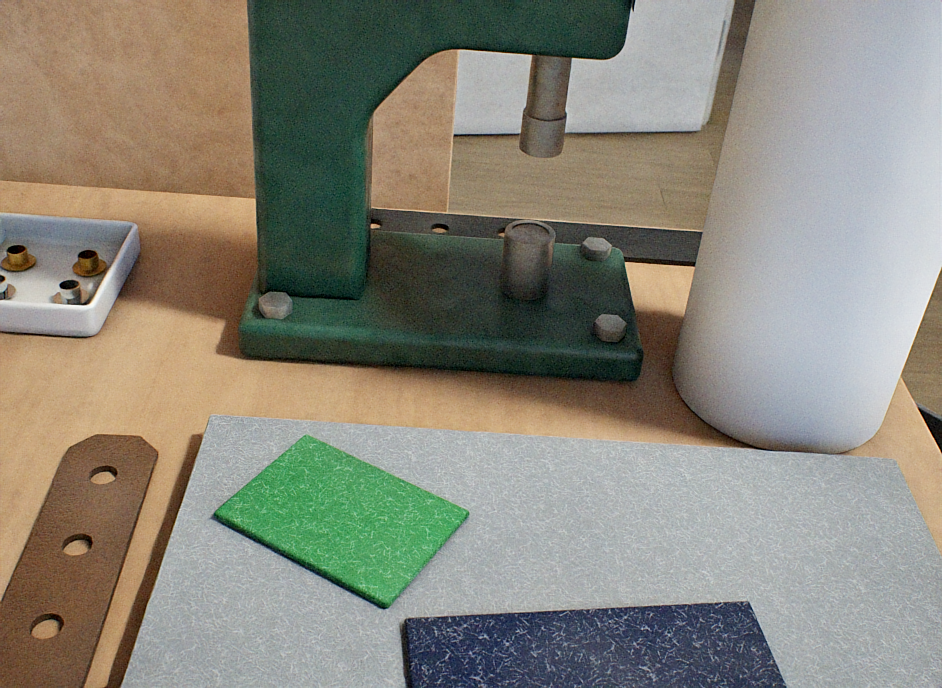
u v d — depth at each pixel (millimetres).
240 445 389
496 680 309
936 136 347
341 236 442
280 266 450
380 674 312
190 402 425
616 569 352
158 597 329
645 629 329
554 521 368
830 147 355
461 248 504
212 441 389
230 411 422
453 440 399
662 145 2805
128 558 356
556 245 513
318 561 342
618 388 453
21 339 451
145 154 610
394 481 375
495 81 2675
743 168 385
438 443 397
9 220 504
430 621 325
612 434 428
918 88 337
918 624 342
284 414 423
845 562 363
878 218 364
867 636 337
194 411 421
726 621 334
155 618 322
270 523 354
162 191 623
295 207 434
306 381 442
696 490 387
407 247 501
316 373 447
